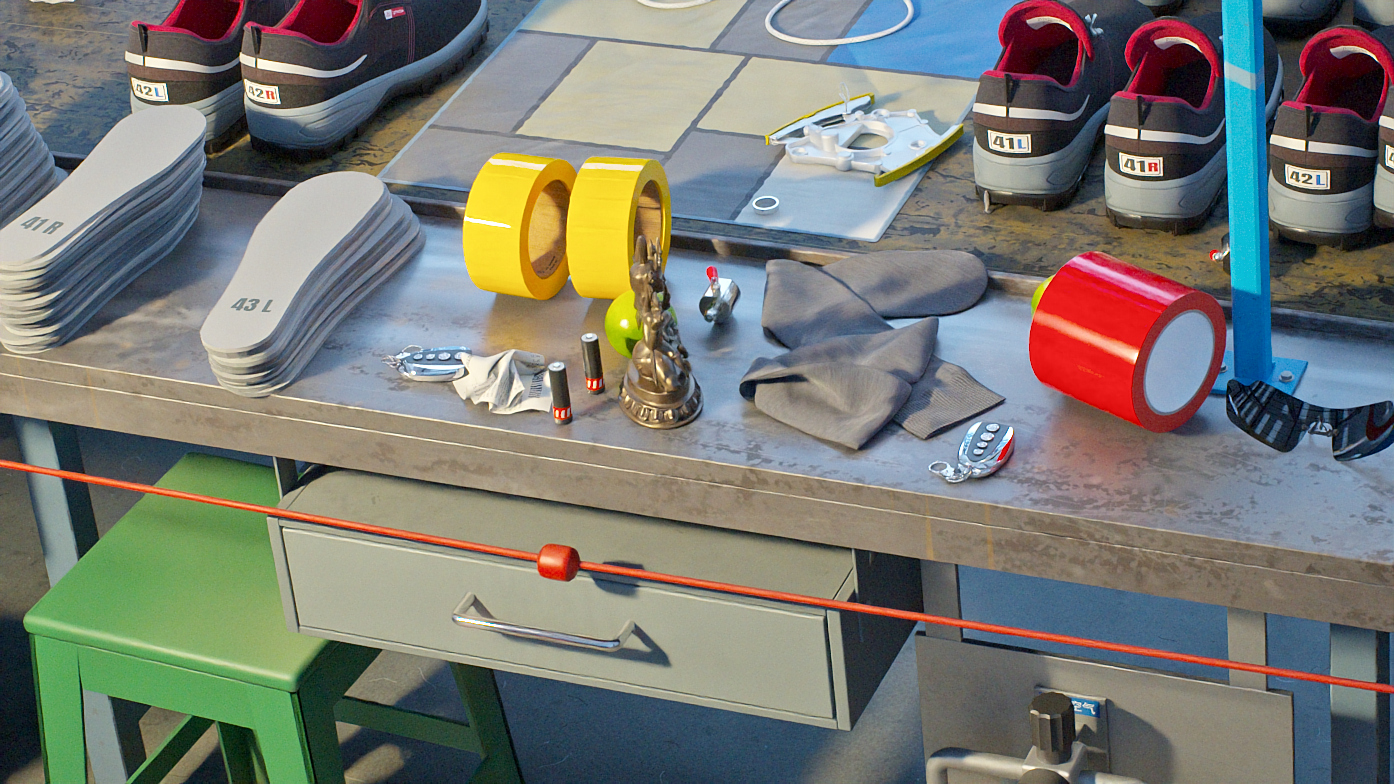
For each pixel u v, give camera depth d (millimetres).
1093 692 3131
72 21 3742
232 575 3465
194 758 3997
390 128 3496
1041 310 2963
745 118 3445
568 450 3046
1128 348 2909
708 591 3079
